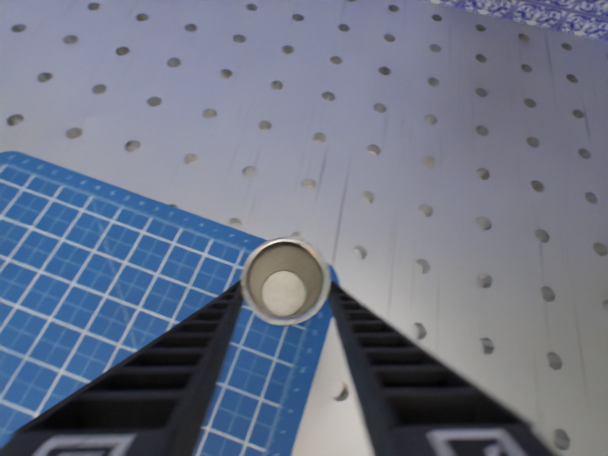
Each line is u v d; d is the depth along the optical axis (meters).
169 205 0.250
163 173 0.262
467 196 0.278
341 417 0.208
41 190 0.245
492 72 0.338
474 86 0.328
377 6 0.362
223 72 0.312
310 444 0.201
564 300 0.251
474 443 0.072
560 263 0.262
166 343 0.120
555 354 0.237
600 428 0.218
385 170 0.281
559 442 0.220
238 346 0.216
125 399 0.085
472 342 0.233
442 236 0.262
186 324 0.131
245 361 0.213
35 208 0.240
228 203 0.257
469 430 0.076
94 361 0.206
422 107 0.312
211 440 0.195
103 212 0.243
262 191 0.263
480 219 0.278
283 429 0.201
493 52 0.350
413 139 0.296
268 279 0.229
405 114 0.307
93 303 0.218
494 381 0.224
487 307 0.243
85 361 0.205
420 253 0.255
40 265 0.225
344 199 0.267
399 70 0.328
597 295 0.254
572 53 0.361
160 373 0.097
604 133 0.320
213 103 0.292
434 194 0.276
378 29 0.348
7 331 0.208
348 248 0.251
